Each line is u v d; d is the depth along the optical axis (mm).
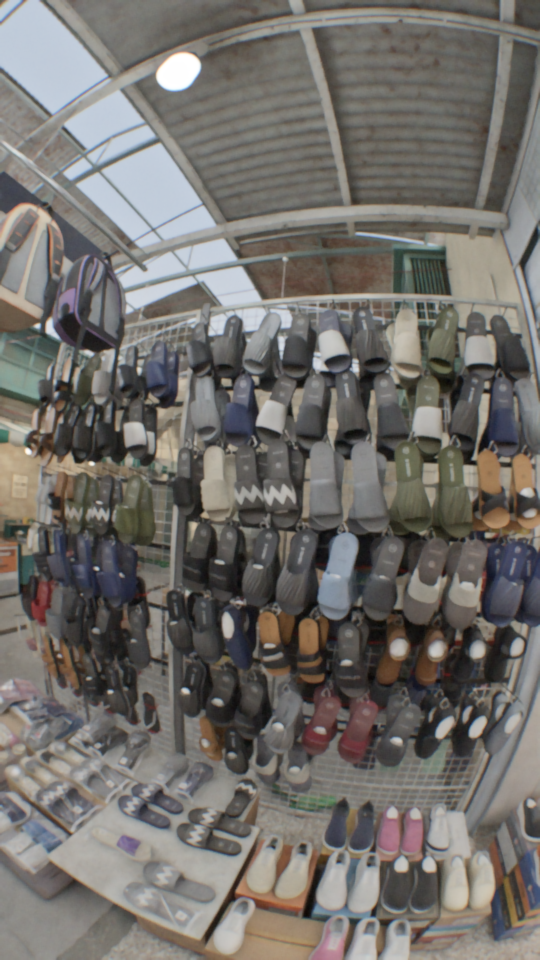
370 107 764
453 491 935
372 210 1310
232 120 893
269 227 1492
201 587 1330
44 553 1465
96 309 997
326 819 1171
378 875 565
